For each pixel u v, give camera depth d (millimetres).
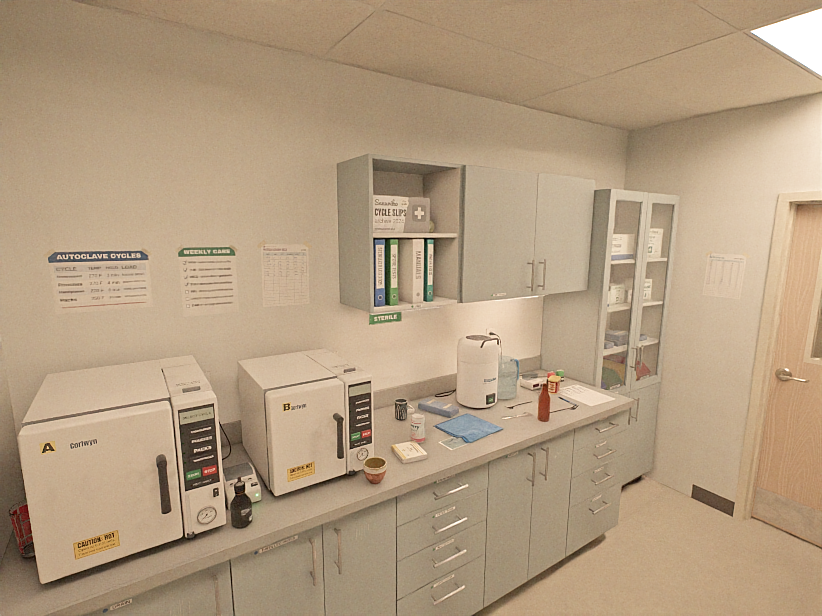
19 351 1502
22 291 1484
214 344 1848
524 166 2696
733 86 2261
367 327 2246
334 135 2005
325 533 1509
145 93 1593
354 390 1603
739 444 2812
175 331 1759
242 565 1359
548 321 2949
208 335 1830
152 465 1215
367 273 1865
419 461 1795
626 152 3254
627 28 1633
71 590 1141
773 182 2548
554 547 2297
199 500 1302
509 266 2273
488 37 1712
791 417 2644
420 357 2464
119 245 1615
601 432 2308
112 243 1603
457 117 2368
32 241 1479
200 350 1821
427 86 2238
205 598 1310
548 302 2935
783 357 2650
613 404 2407
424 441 1969
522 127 2641
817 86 2255
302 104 1906
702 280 2907
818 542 2588
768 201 2575
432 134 2296
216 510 1327
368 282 1865
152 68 1594
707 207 2844
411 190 2251
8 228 1442
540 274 2414
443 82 2219
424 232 2015
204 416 1274
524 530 2133
